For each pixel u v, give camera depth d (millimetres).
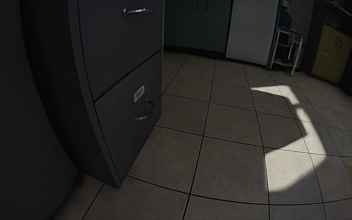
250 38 1466
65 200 406
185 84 1155
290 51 1571
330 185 426
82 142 378
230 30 1488
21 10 208
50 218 323
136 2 377
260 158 616
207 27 1525
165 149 658
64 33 213
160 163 597
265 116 873
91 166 449
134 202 452
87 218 373
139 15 414
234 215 416
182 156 631
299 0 1410
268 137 725
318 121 833
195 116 853
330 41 1244
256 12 1304
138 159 605
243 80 1282
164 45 1827
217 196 482
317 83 1454
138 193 482
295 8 1496
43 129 293
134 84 487
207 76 1295
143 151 642
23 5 199
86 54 262
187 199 475
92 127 322
